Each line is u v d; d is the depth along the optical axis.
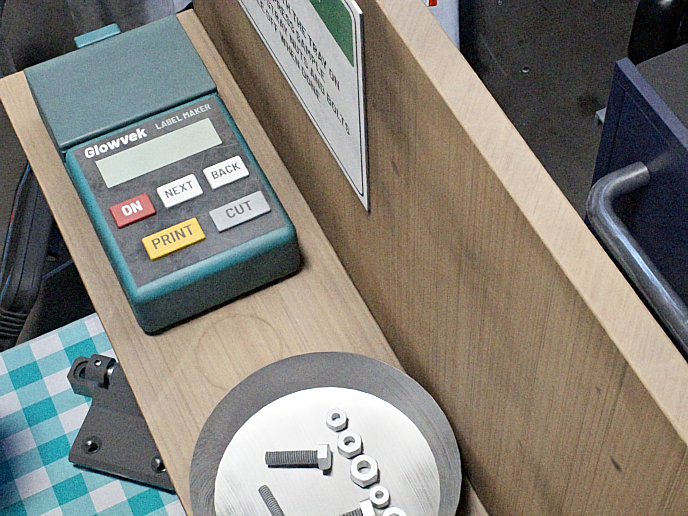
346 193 0.744
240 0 0.792
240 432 0.751
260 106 0.869
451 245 0.599
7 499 1.087
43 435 1.117
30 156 0.880
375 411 0.756
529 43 2.531
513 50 2.523
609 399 0.493
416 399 0.741
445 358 0.686
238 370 0.785
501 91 2.468
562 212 0.497
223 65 0.918
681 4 2.099
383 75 0.593
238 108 0.896
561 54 2.512
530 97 2.458
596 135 2.402
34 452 1.109
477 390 0.654
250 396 0.750
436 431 0.733
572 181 2.348
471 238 0.568
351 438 0.743
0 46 2.095
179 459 0.755
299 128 0.789
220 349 0.793
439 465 0.732
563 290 0.492
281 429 0.754
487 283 0.572
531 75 2.487
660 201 1.258
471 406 0.676
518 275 0.531
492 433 0.660
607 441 0.513
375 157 0.658
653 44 2.148
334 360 0.753
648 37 2.141
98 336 1.168
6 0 2.643
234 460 0.743
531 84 2.475
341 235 0.797
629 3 2.576
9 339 1.836
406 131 0.594
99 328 1.172
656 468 0.478
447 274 0.623
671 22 2.105
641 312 0.472
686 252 1.251
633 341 0.466
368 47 0.597
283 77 0.775
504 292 0.556
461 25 2.563
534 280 0.516
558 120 2.425
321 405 0.761
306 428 0.753
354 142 0.677
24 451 1.110
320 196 0.809
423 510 0.723
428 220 0.617
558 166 2.367
